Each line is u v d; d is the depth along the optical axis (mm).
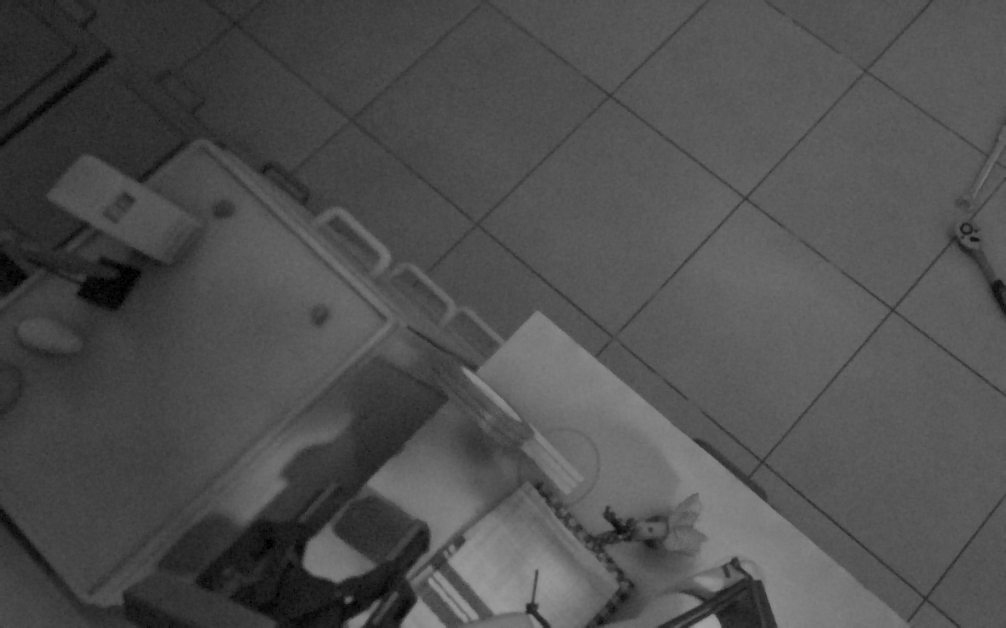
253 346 1018
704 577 741
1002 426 1784
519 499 960
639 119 2011
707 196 1950
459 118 2021
